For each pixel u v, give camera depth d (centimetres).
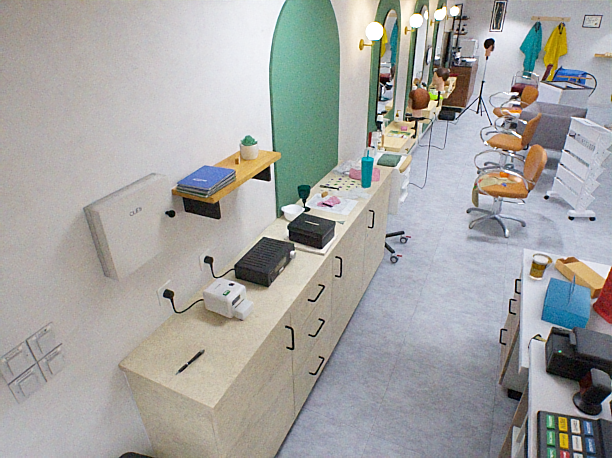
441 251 372.3
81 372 134.3
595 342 137.0
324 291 219.8
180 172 159.9
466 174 527.3
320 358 238.2
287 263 200.2
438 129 699.9
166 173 153.0
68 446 134.7
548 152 596.9
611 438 113.0
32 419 120.4
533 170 374.8
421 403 234.7
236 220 204.2
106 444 151.0
